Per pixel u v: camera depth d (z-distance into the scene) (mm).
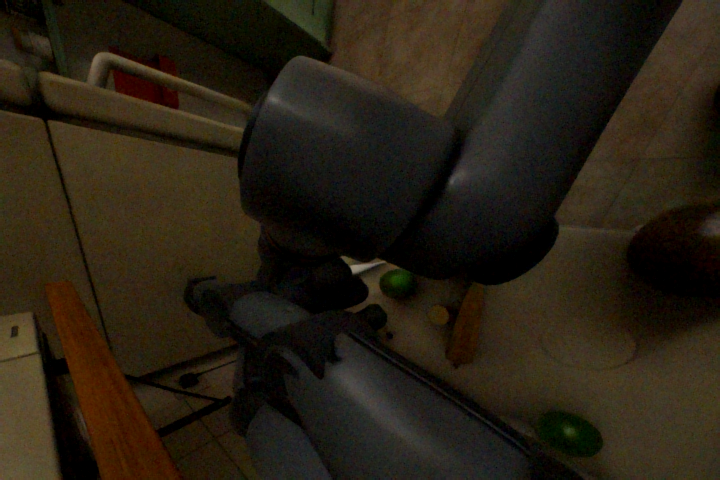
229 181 572
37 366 207
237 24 1086
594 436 248
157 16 1079
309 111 82
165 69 1100
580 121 88
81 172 407
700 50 622
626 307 236
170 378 680
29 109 373
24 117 349
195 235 568
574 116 87
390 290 347
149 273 534
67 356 203
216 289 77
